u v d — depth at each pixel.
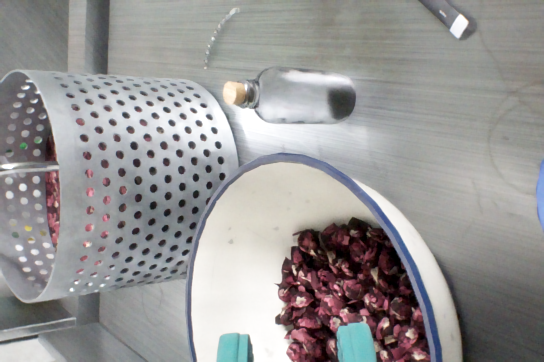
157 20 0.708
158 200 0.545
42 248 0.660
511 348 0.397
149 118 0.555
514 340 0.395
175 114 0.574
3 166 0.475
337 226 0.471
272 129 0.564
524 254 0.387
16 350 0.808
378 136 0.471
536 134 0.377
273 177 0.445
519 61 0.383
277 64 0.555
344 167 0.499
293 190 0.460
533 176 0.380
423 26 0.435
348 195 0.435
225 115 0.618
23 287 0.606
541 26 0.372
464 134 0.415
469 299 0.418
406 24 0.446
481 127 0.405
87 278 0.544
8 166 0.475
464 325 0.422
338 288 0.469
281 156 0.404
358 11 0.480
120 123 0.536
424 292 0.326
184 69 0.670
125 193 0.543
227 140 0.594
